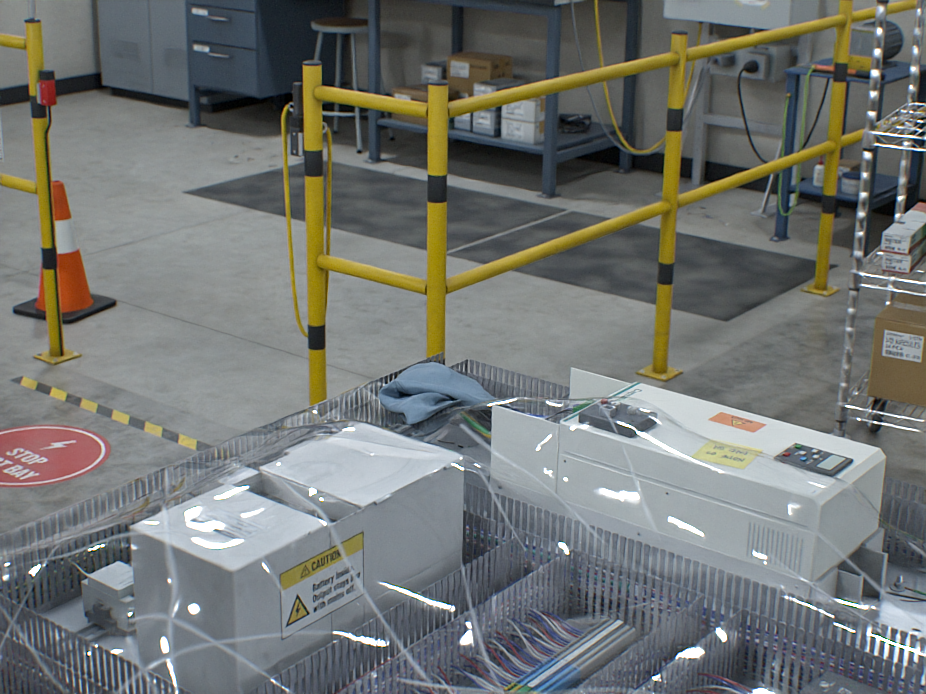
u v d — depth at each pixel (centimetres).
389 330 534.0
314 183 410.7
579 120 755.8
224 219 665.9
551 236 645.4
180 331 530.1
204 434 447.0
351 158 776.8
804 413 468.3
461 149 799.2
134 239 635.3
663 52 737.5
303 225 658.5
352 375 493.1
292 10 810.5
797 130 694.0
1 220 660.3
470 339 526.5
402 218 668.7
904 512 223.5
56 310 497.8
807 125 701.2
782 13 654.6
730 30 712.8
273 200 694.6
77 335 524.9
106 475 419.7
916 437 451.9
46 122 478.7
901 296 423.0
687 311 557.1
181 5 862.7
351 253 620.4
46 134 478.6
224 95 878.9
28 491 409.4
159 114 873.6
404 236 642.3
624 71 439.6
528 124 713.5
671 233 480.7
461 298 568.2
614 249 628.6
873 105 380.9
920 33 412.1
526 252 422.8
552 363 505.8
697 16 679.8
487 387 266.7
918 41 412.8
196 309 552.4
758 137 718.1
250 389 480.6
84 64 931.1
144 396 473.9
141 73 897.7
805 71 623.0
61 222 536.7
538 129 715.3
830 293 577.6
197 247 625.6
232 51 807.0
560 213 682.7
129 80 905.7
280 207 683.3
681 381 492.1
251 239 637.5
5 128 834.6
